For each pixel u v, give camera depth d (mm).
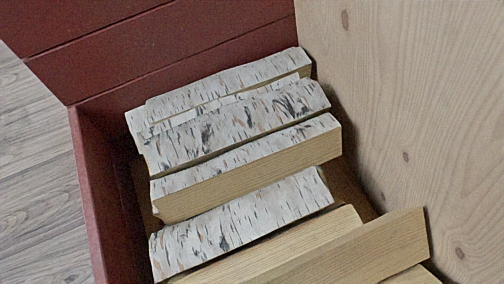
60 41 615
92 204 614
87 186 631
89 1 584
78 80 683
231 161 611
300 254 589
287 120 646
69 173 988
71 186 968
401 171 560
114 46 658
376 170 664
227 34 727
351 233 563
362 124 637
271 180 652
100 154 740
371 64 511
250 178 629
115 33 640
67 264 870
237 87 716
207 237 578
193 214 638
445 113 391
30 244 907
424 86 408
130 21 634
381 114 546
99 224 604
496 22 280
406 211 531
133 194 839
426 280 527
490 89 314
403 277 551
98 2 590
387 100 509
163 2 630
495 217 381
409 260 547
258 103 668
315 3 619
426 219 544
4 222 946
